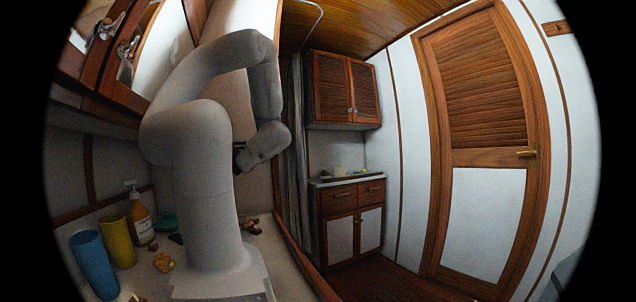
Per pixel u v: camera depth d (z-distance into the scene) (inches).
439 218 38.10
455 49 29.42
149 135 5.30
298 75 47.16
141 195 12.56
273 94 14.20
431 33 34.13
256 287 5.10
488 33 19.32
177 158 5.12
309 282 8.46
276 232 16.65
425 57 38.39
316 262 49.93
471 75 27.45
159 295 4.36
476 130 28.71
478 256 24.92
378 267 49.66
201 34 18.58
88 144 4.32
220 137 6.19
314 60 46.66
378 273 46.24
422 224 42.37
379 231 55.54
